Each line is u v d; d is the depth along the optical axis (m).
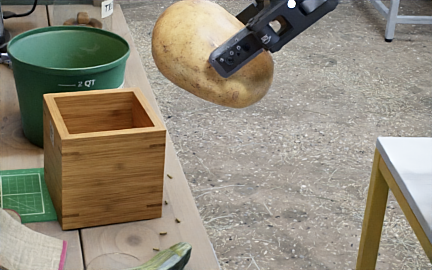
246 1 4.826
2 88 1.382
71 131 1.092
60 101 1.067
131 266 0.968
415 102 3.699
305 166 3.108
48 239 0.983
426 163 1.212
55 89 1.144
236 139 3.268
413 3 4.999
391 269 2.560
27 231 0.977
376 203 1.304
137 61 1.523
